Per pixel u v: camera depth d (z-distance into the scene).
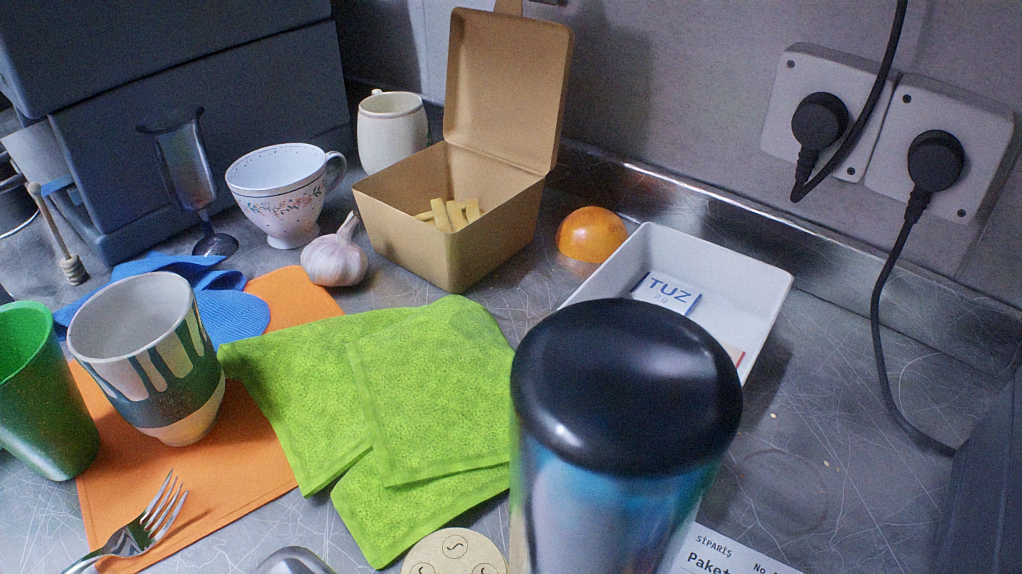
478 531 0.312
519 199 0.471
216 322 0.435
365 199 0.469
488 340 0.396
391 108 0.627
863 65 0.351
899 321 0.429
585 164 0.563
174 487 0.307
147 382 0.293
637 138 0.538
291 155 0.538
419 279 0.490
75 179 0.447
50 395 0.286
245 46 0.517
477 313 0.416
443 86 0.669
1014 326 0.363
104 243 0.482
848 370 0.403
